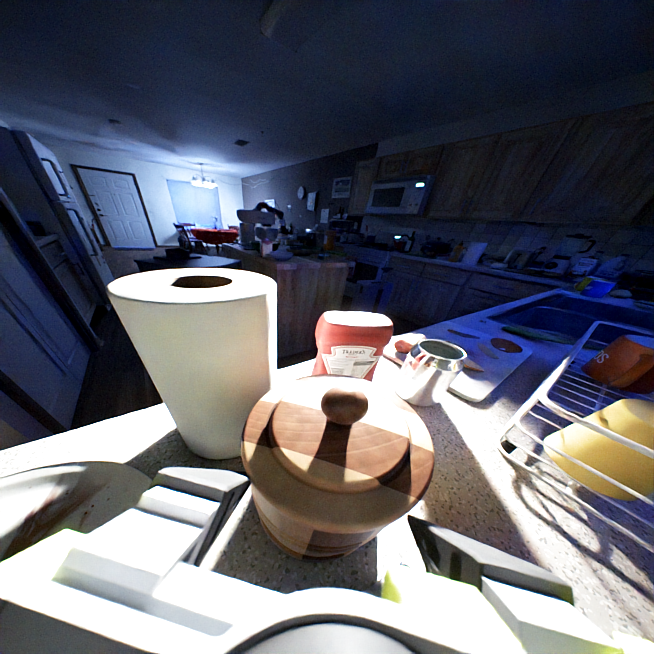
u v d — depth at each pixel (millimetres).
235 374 161
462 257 2113
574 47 1260
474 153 1899
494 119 1976
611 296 1173
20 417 739
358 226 3531
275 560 164
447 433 281
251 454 118
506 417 314
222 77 1811
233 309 131
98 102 2443
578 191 1522
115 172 5123
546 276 1616
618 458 193
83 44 1572
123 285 135
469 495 216
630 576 171
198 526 67
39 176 1568
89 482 182
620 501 222
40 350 1043
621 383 336
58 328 1269
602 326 770
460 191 2055
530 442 278
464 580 73
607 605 156
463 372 393
